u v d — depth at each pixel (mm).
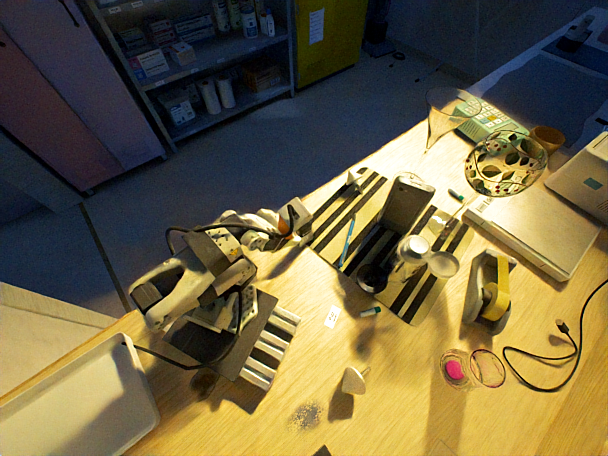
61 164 1492
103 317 1032
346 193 632
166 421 398
